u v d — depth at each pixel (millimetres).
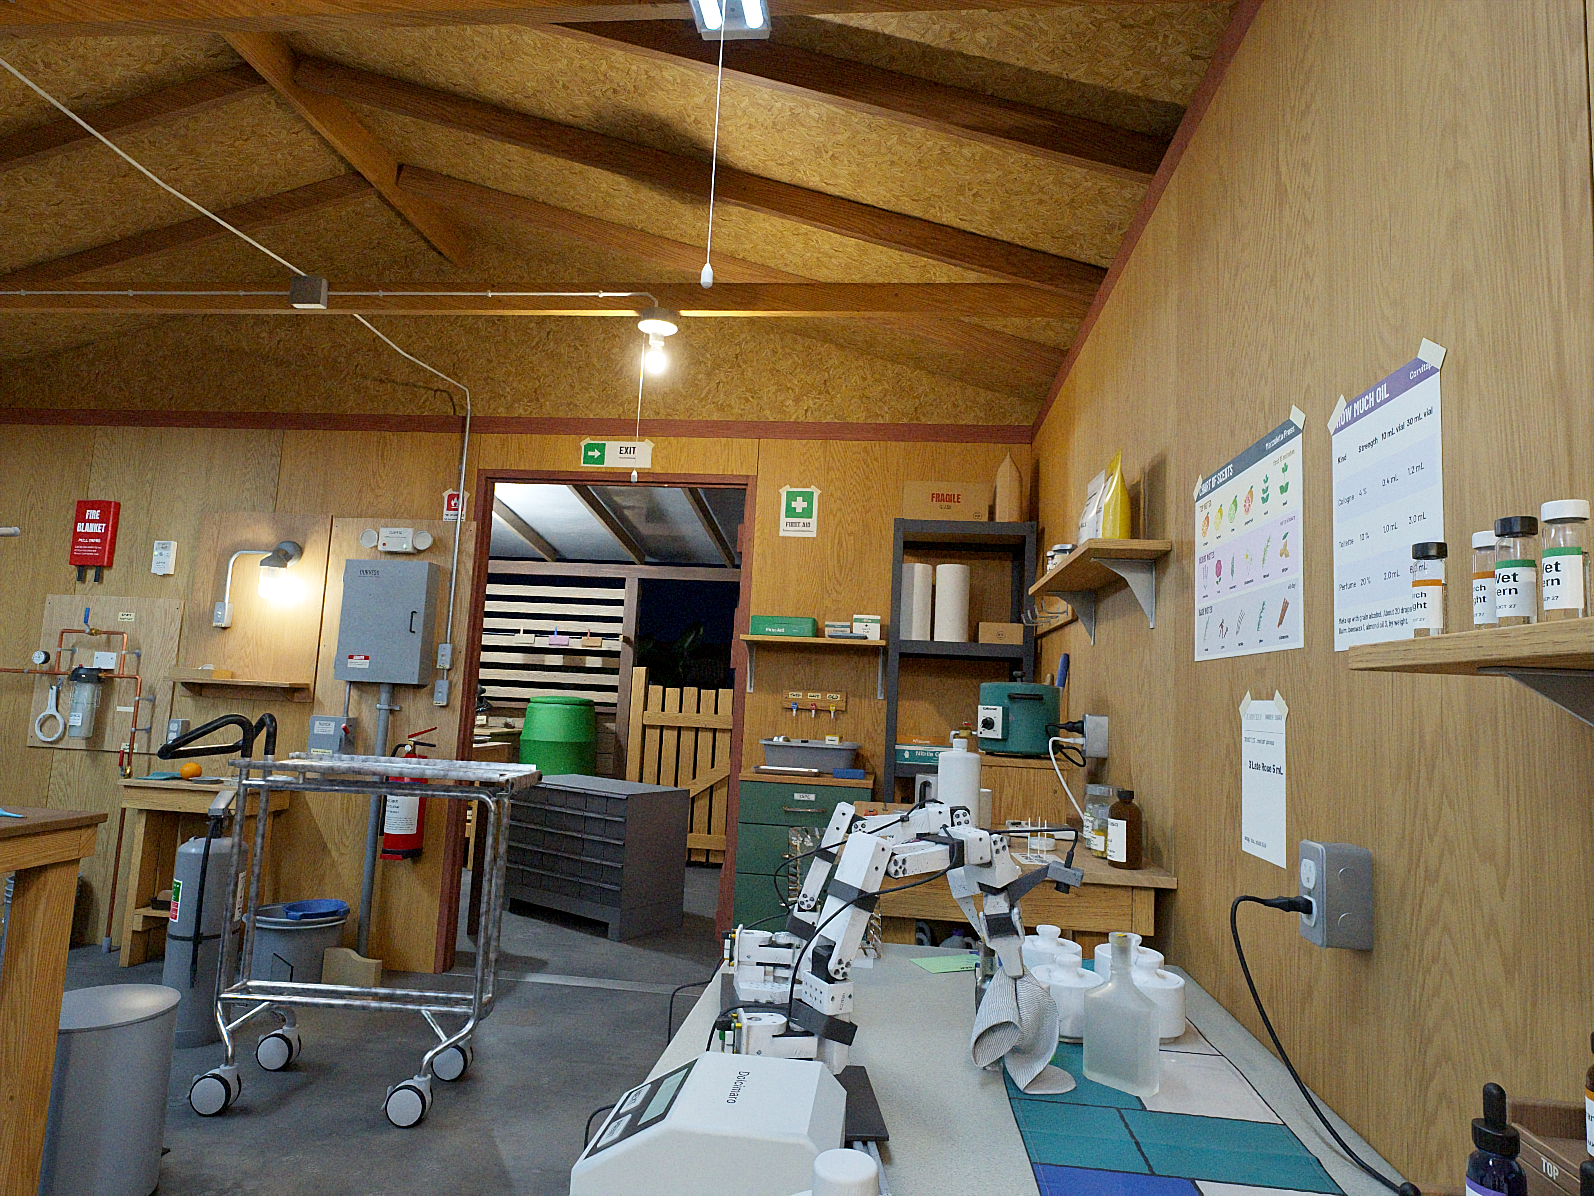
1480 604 604
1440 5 890
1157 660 1778
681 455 3844
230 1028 2529
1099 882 1613
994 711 2259
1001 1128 928
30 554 4109
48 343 4208
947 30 1900
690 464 3836
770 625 3532
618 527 5870
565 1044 3054
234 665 3937
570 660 6467
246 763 2548
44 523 4119
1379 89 1002
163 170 3335
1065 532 2846
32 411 4187
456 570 3866
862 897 930
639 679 6310
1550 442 714
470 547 3884
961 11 1836
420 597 3776
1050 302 2643
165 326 4264
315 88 2948
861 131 2345
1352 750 1006
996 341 3230
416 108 2881
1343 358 1061
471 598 3872
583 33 2175
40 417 4179
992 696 2297
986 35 1877
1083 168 2044
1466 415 823
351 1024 3135
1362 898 953
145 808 3624
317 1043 2961
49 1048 1768
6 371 4326
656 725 6301
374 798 3741
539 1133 2443
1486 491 791
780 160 2611
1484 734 781
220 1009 2573
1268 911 1212
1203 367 1567
